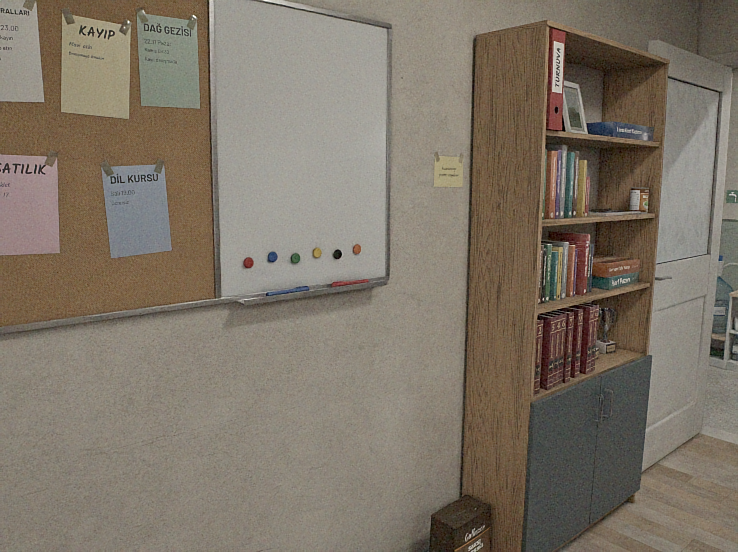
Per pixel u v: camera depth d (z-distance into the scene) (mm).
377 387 2007
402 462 2131
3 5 1180
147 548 1541
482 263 2169
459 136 2120
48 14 1237
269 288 1675
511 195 2044
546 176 2080
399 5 1872
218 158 1531
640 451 2669
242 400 1677
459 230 2178
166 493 1560
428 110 2007
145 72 1384
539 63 1909
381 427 2042
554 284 2177
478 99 2111
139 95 1383
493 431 2201
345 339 1893
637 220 2606
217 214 1541
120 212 1387
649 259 2581
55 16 1247
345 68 1752
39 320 1301
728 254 4960
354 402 1949
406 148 1963
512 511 2165
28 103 1235
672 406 3174
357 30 1763
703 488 2858
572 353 2304
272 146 1627
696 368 3351
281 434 1777
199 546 1641
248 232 1612
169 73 1421
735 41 3155
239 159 1569
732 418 3711
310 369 1818
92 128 1325
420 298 2089
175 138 1452
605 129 2281
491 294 2151
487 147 2102
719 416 3747
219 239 1554
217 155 1528
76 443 1396
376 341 1980
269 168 1630
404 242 2008
